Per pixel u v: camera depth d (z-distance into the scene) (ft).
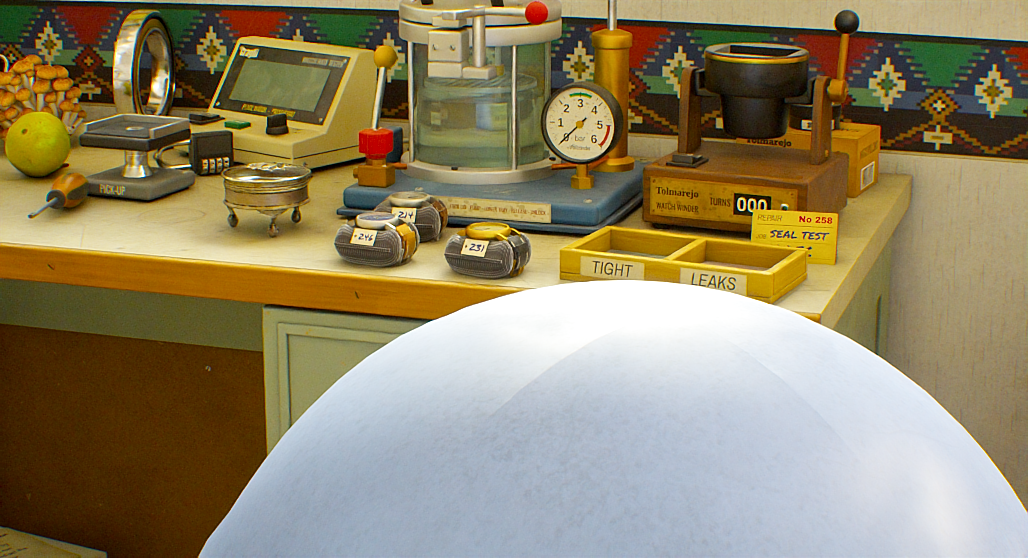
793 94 5.950
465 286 5.357
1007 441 6.965
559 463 2.557
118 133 6.409
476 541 2.512
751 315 2.886
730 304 2.921
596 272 5.364
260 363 7.764
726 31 6.950
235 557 2.772
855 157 6.417
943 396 7.005
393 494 2.613
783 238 5.621
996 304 6.862
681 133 6.139
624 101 6.342
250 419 7.842
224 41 7.604
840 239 5.883
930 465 2.703
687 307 2.866
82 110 7.334
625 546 2.470
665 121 7.103
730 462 2.557
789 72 5.919
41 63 7.297
